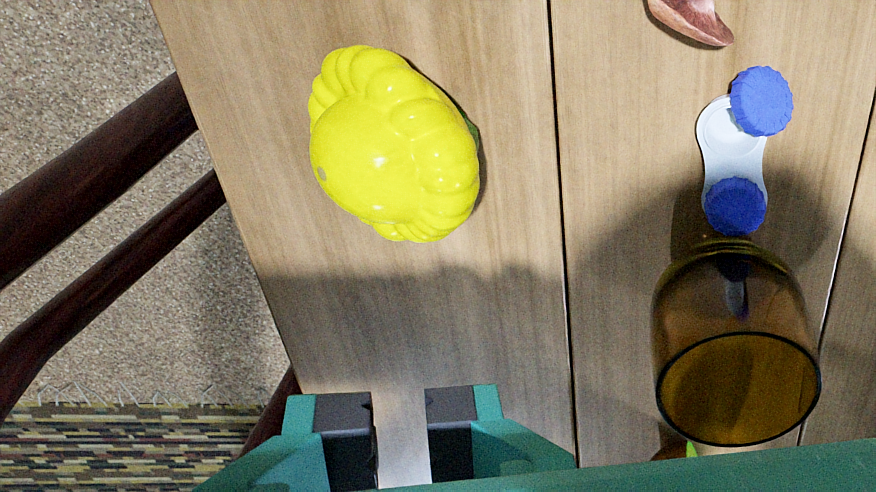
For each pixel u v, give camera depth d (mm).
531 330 442
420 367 447
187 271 1197
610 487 144
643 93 359
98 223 1123
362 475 166
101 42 967
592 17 333
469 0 321
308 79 332
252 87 330
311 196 367
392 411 467
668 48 347
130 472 1449
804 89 371
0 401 429
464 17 325
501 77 344
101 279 492
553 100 357
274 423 676
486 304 425
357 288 405
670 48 347
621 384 482
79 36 959
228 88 329
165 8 305
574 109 359
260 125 341
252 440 661
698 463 155
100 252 1153
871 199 419
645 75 354
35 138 1031
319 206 371
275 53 323
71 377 1293
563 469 158
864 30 356
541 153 371
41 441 1367
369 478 167
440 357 445
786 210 415
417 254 397
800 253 436
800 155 394
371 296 410
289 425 157
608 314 443
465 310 425
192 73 323
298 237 380
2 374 433
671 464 154
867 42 360
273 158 352
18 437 1353
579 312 439
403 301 415
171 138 532
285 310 407
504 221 392
